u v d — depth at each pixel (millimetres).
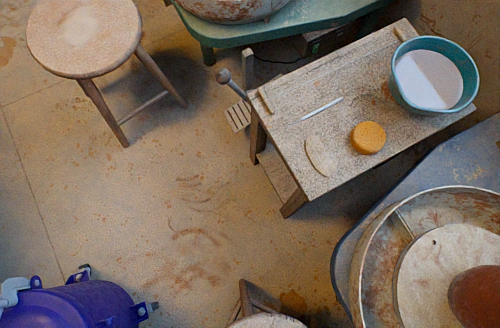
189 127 1277
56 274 1123
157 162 1237
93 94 953
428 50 713
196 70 1344
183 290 1117
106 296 919
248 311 821
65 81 1319
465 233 682
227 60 1360
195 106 1301
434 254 669
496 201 720
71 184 1208
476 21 991
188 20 940
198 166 1236
